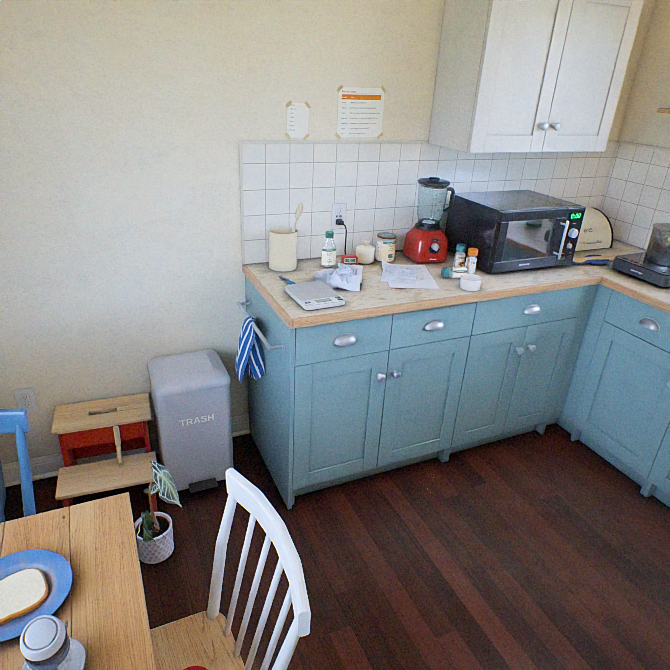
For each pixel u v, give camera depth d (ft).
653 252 8.198
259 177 7.394
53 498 7.550
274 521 3.671
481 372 8.086
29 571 3.569
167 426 7.206
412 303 6.850
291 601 3.499
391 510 7.673
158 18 6.149
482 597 6.467
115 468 7.305
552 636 6.059
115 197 6.760
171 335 7.857
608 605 6.456
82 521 4.048
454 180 8.735
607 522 7.677
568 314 8.311
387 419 7.643
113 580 3.606
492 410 8.580
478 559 6.972
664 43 8.844
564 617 6.281
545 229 8.011
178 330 7.869
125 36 6.092
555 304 8.087
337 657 5.718
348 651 5.783
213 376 7.259
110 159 6.556
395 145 8.037
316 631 5.969
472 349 7.756
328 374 6.856
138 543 6.542
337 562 6.818
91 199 6.656
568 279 7.969
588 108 7.967
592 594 6.583
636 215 9.709
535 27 7.040
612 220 10.168
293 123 7.281
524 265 8.110
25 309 6.880
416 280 7.595
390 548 7.060
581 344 8.811
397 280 7.545
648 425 7.933
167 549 6.694
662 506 8.026
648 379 7.827
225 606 6.187
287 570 3.484
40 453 7.792
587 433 8.958
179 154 6.857
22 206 6.381
